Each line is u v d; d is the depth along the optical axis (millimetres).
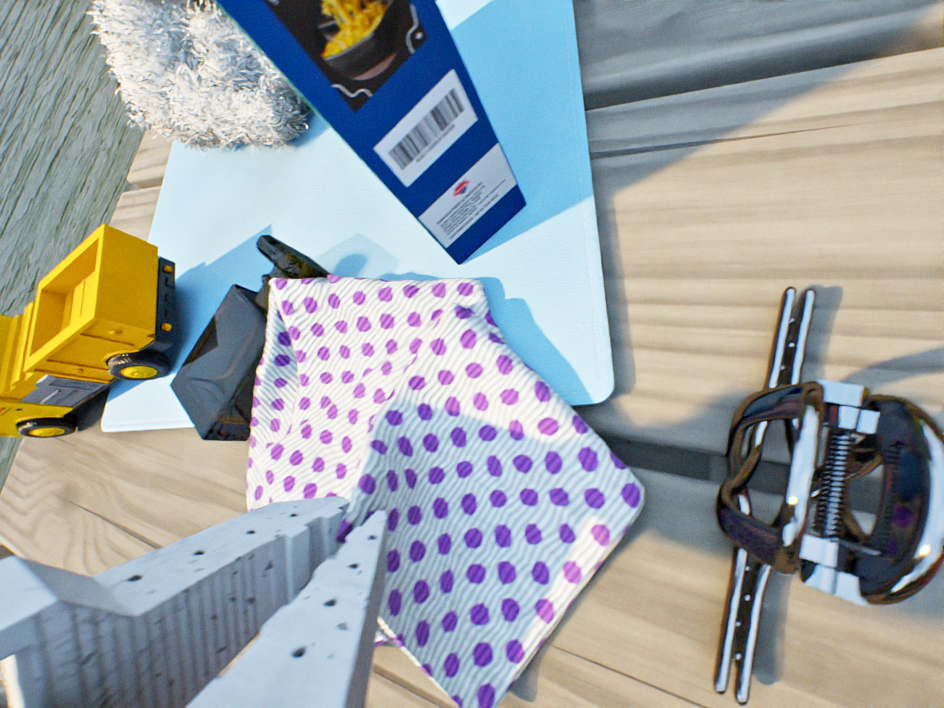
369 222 193
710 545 112
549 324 141
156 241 274
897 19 127
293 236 214
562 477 120
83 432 262
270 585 84
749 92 140
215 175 265
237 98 210
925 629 92
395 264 179
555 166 158
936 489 54
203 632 71
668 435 124
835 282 116
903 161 117
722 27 150
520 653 119
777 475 129
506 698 123
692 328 128
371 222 192
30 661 51
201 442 211
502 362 130
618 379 133
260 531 86
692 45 153
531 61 177
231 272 229
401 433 129
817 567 64
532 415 124
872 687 93
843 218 119
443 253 169
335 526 96
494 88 182
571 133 158
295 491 156
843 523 65
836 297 115
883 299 110
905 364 105
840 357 111
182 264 253
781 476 128
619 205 149
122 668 60
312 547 93
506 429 129
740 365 120
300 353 167
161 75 216
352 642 60
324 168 218
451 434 135
